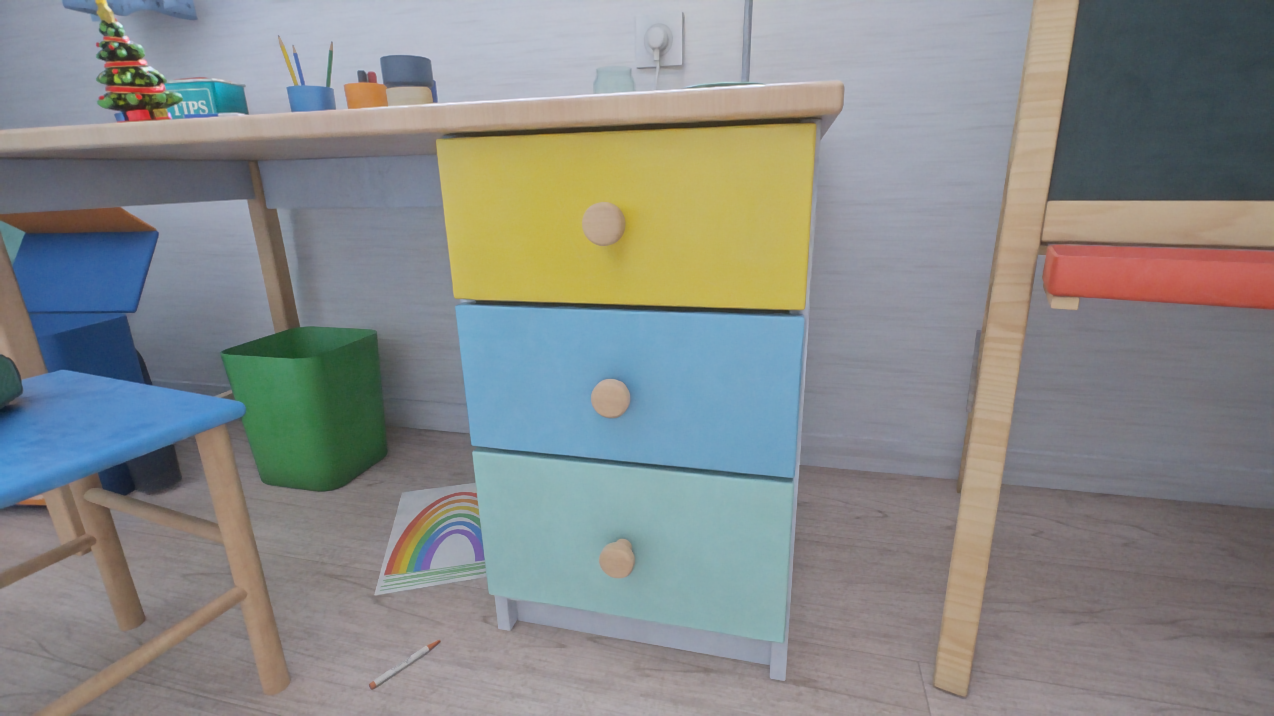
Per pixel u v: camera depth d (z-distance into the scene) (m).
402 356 1.376
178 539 0.999
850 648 0.738
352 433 1.163
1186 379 0.989
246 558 0.642
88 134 0.664
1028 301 0.606
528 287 0.605
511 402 0.651
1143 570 0.865
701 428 0.602
